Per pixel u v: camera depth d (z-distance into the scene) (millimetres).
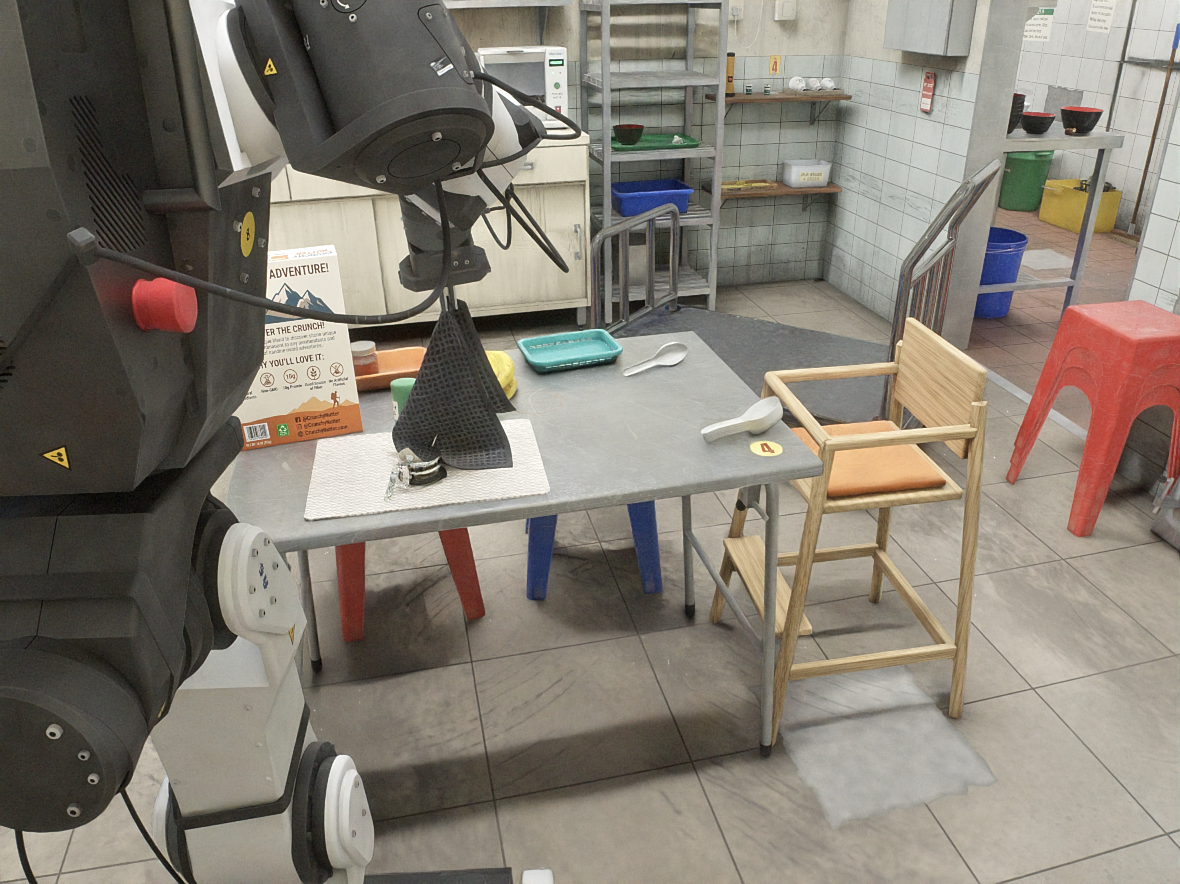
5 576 516
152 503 549
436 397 1315
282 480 1308
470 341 1282
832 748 1739
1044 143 3369
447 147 521
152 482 579
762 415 1413
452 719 1831
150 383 470
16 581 513
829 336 2973
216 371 550
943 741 1746
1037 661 1945
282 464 1353
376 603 2184
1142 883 1439
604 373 1650
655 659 1986
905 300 2210
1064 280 3731
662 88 3901
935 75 3352
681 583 2238
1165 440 2493
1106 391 2247
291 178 3276
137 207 460
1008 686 1878
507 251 3638
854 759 1712
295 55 511
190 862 814
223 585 629
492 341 3784
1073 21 5488
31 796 488
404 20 487
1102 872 1463
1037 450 2831
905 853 1517
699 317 3162
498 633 2076
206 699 734
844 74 4026
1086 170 5573
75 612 511
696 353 1729
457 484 1282
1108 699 1832
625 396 1556
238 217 549
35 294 413
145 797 1648
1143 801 1592
